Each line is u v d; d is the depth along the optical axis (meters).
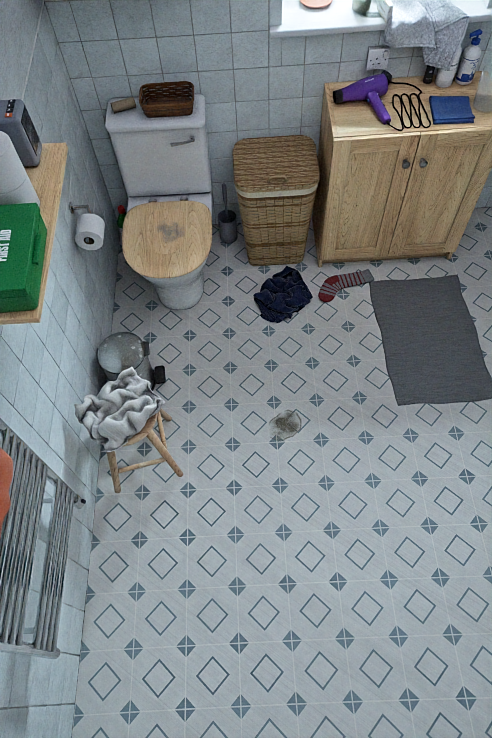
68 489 1.847
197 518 2.397
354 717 2.031
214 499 2.435
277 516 2.388
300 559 2.299
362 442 2.535
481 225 3.134
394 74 2.484
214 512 2.407
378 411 2.607
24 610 1.469
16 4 1.901
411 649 2.127
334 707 2.047
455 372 2.681
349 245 2.878
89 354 2.477
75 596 2.138
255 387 2.695
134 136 2.473
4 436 1.413
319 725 2.023
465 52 2.348
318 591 2.237
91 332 2.527
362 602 2.211
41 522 1.843
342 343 2.796
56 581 1.707
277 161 2.601
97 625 2.211
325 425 2.583
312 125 2.684
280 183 2.531
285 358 2.767
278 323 2.870
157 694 2.089
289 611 2.206
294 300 2.849
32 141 1.565
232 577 2.275
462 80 2.427
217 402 2.663
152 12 2.224
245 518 2.389
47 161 1.627
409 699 2.051
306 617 2.193
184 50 2.354
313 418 2.603
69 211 2.314
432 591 2.222
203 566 2.301
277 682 2.091
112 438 2.062
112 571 2.307
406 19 2.253
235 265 3.069
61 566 1.770
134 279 3.049
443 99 2.385
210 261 3.090
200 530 2.372
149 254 2.528
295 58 2.402
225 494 2.443
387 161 2.430
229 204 3.092
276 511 2.398
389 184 2.541
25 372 1.776
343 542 2.325
